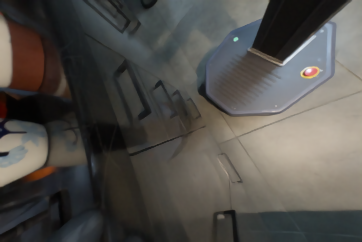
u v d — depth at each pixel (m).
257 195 0.737
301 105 0.642
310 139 0.628
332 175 0.598
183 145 0.323
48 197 0.114
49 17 0.139
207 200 0.274
